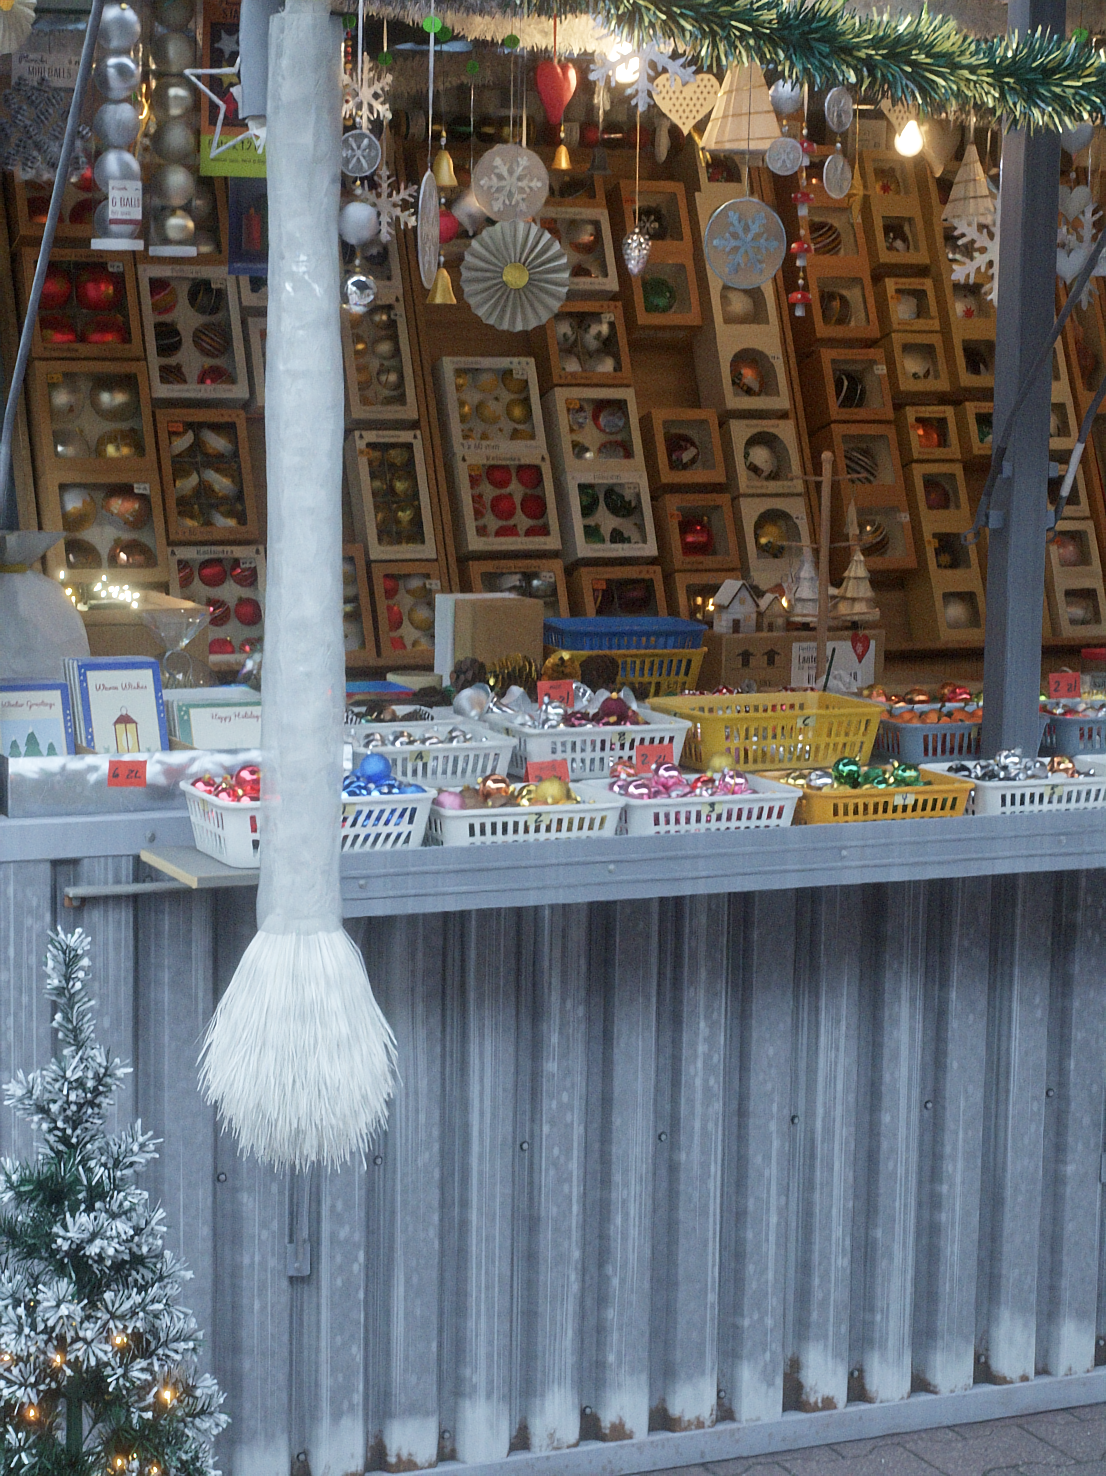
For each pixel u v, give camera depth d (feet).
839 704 14.877
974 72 9.453
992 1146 14.786
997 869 13.453
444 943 13.450
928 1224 14.689
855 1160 14.478
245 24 9.521
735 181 22.635
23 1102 11.116
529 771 13.575
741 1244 14.243
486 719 14.163
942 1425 14.788
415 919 13.344
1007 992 14.667
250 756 13.036
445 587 20.939
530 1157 13.768
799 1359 14.474
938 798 13.379
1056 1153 14.933
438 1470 13.707
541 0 8.856
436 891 12.359
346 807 12.245
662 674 16.629
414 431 21.075
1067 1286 15.000
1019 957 14.641
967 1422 14.846
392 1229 13.493
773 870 12.983
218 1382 13.292
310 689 9.622
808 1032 14.272
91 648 15.060
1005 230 14.272
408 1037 13.401
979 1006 14.583
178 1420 11.406
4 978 12.614
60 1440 11.753
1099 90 9.641
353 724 14.329
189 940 12.924
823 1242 14.394
